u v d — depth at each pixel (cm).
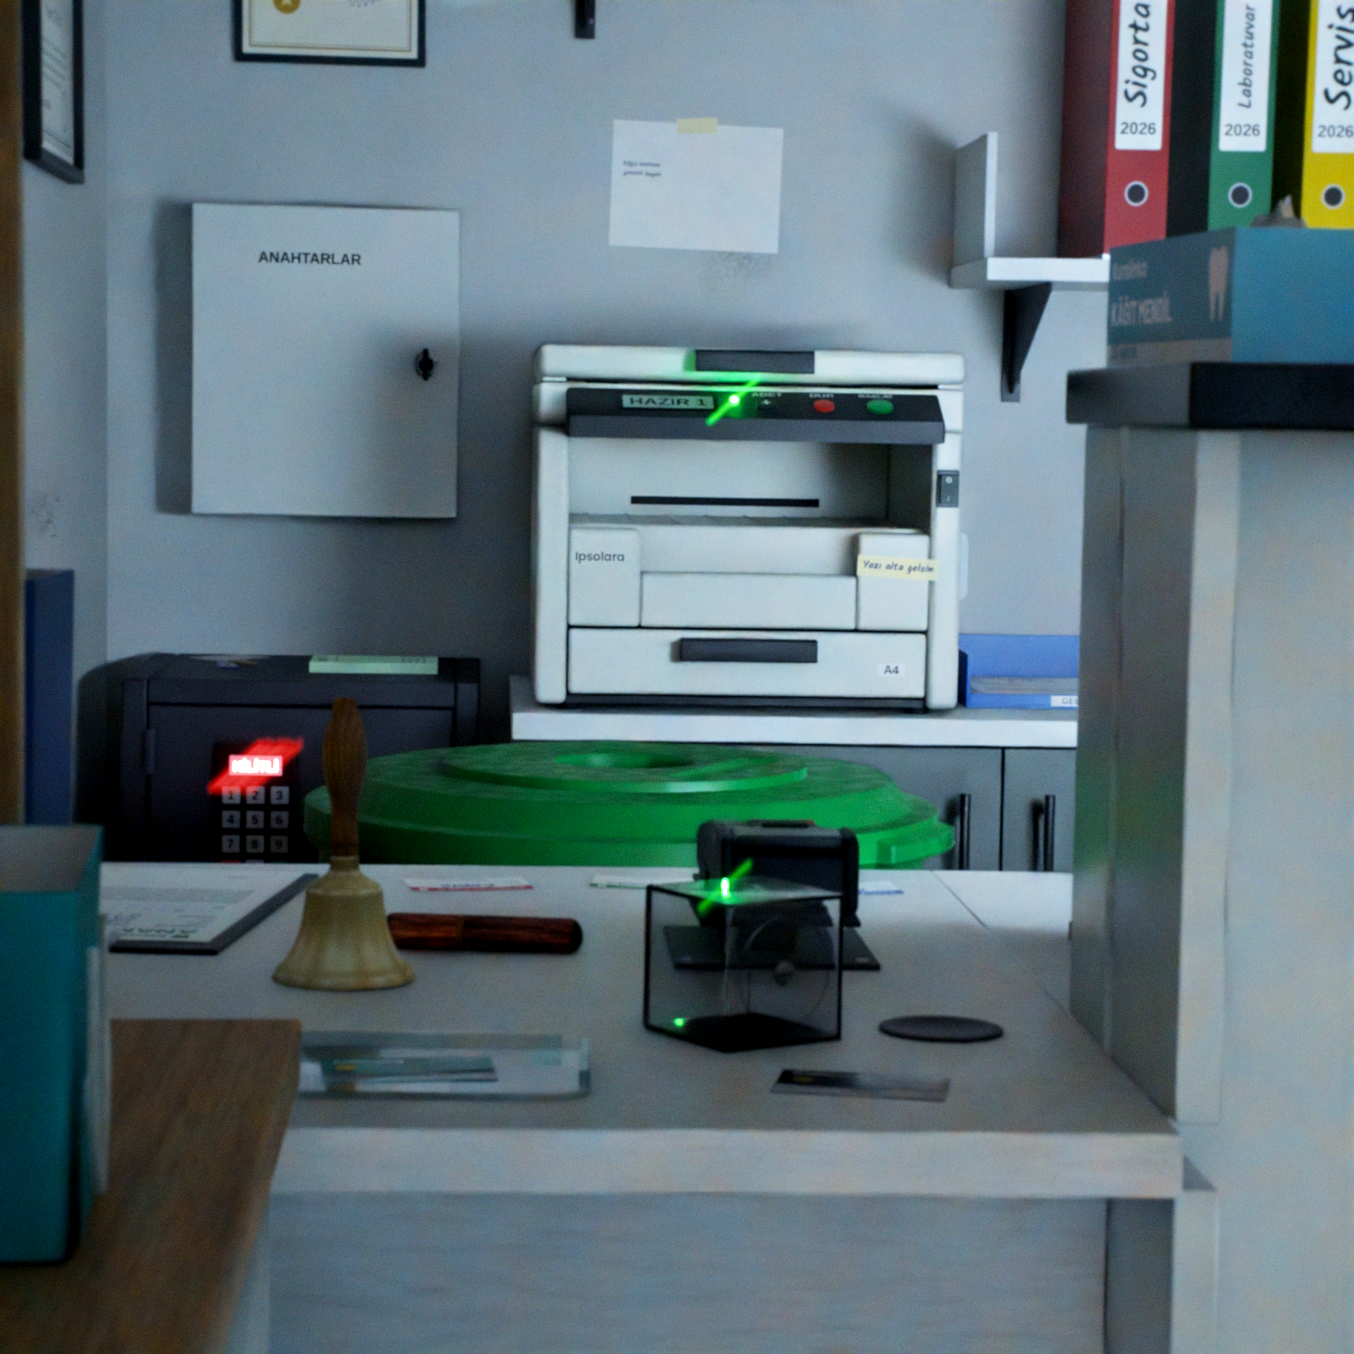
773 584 356.6
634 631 355.6
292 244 390.9
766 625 357.0
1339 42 375.5
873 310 404.3
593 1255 169.3
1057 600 408.7
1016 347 401.1
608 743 313.8
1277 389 148.8
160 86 396.8
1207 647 152.7
